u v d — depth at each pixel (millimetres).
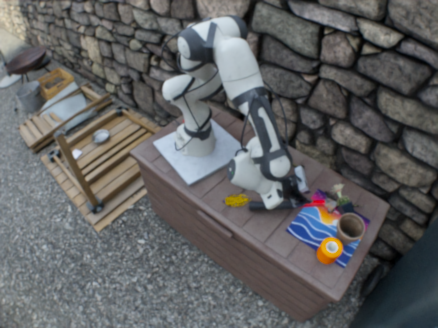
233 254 1266
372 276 1274
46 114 2404
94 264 1528
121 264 1535
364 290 1263
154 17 1651
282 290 1143
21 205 1799
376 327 820
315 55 1122
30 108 2560
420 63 795
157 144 1374
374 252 1493
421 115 892
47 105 2686
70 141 2143
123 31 1944
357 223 983
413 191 1103
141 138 2143
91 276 1474
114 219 1744
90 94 2562
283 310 1305
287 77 1264
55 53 3411
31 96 2465
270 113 757
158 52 1816
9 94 2963
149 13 1653
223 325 1300
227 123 1496
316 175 1246
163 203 1504
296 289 1045
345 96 1134
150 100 2310
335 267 946
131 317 1320
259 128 762
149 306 1371
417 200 1092
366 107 1077
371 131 1096
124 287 1431
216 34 746
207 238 1362
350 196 1160
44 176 1991
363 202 1135
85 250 1585
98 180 1928
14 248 1558
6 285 1362
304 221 1088
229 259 1336
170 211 1503
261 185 911
